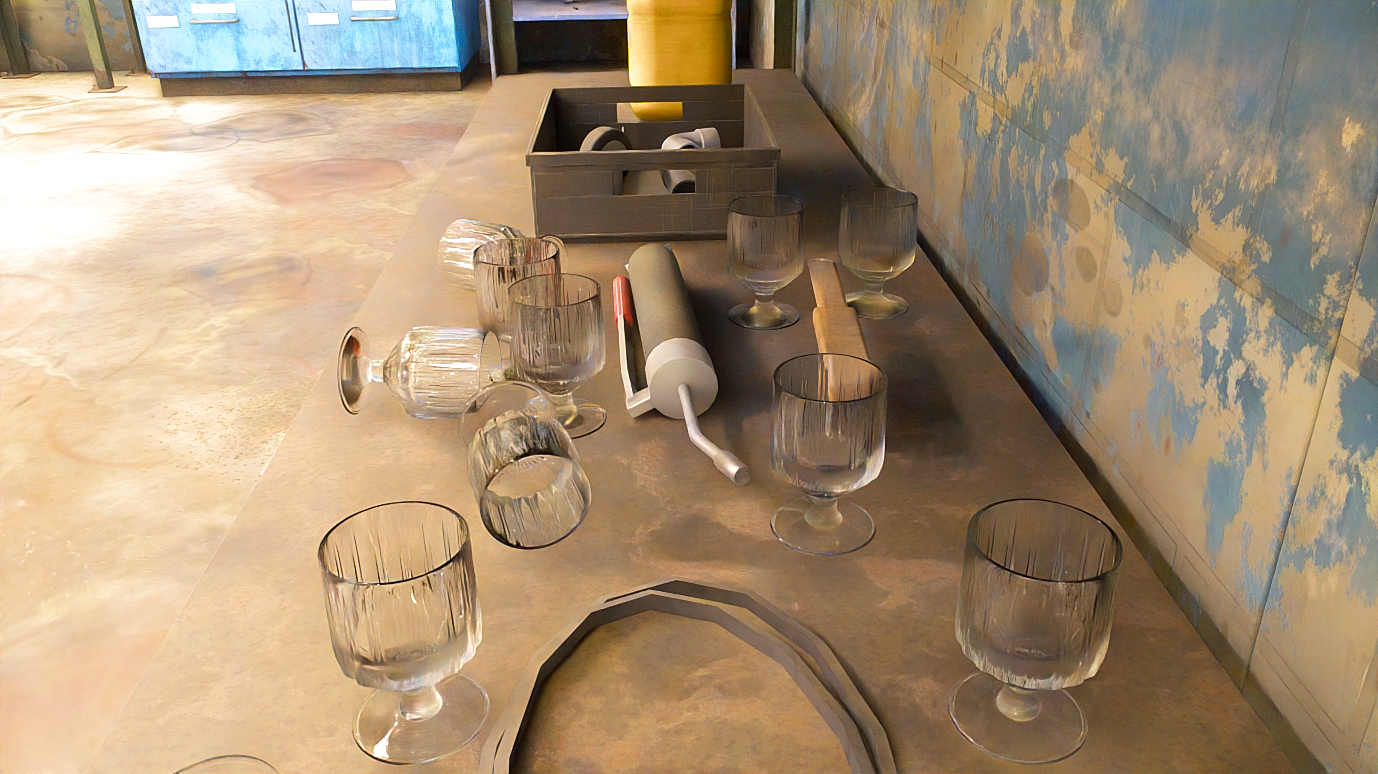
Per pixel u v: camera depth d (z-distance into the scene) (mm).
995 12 1143
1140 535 841
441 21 3144
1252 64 666
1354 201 575
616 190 1450
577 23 3652
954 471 867
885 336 1107
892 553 767
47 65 3628
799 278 1258
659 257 1162
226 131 2835
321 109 3064
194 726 623
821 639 685
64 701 931
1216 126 710
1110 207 876
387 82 3259
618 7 3310
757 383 1013
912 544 777
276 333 1639
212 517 1186
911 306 1178
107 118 2991
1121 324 862
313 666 668
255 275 1865
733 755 598
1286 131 633
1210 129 718
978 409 961
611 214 1349
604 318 1157
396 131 2813
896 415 953
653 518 811
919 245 1491
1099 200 897
